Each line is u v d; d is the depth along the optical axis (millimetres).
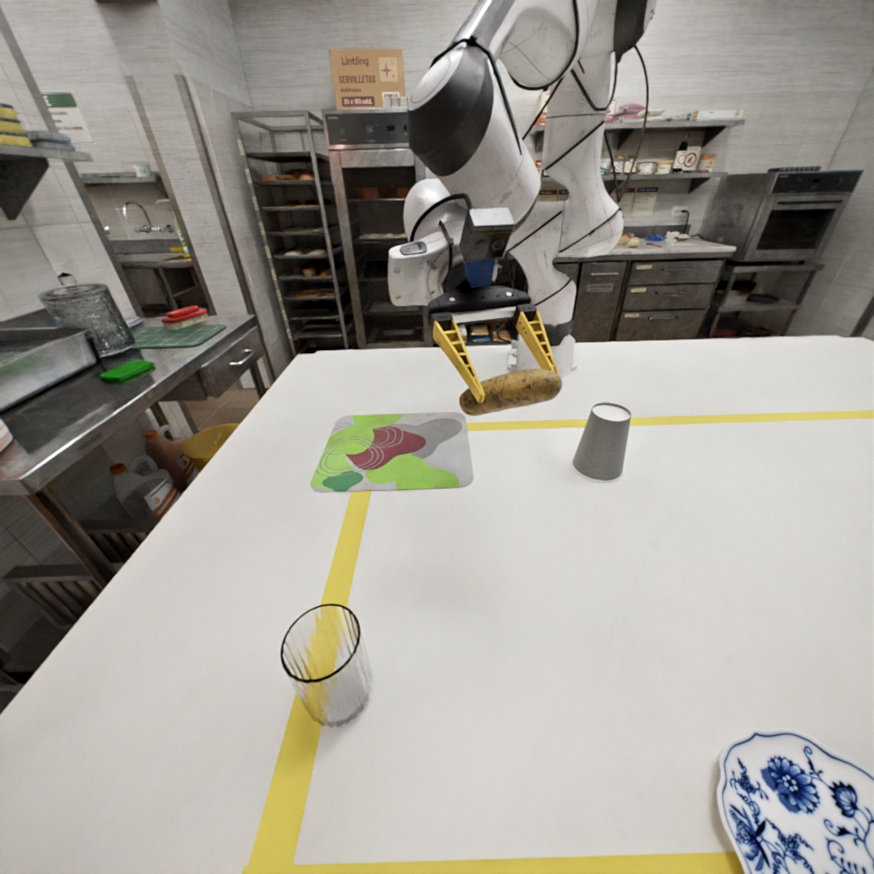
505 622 422
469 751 326
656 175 2750
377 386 941
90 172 2904
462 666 384
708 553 495
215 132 2244
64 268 1313
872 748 322
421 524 549
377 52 2246
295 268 2899
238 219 2477
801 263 2836
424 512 569
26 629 1162
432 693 364
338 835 285
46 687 377
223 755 328
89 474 1383
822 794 292
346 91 2331
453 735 336
